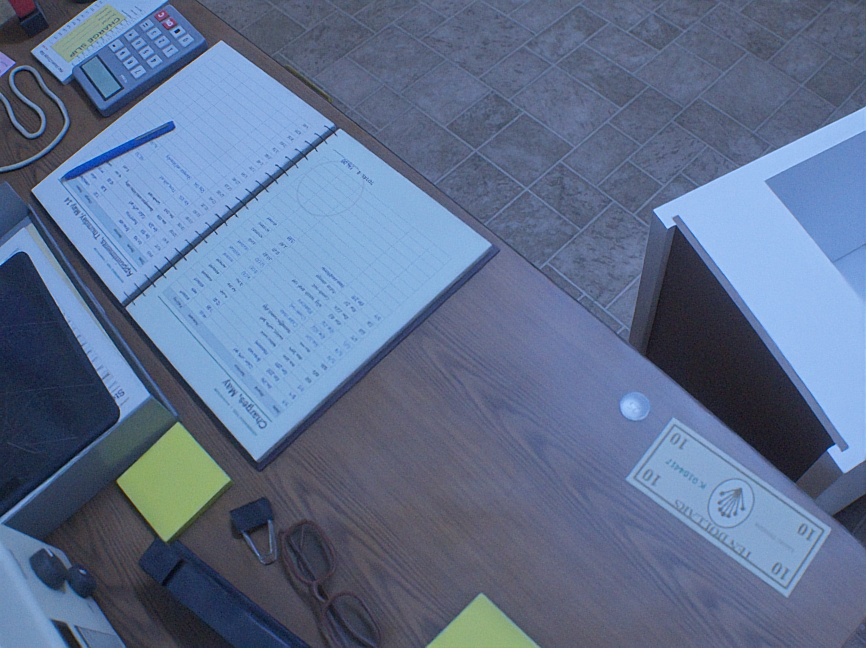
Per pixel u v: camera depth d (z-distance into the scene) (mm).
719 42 1824
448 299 721
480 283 725
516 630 575
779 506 600
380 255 737
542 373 678
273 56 1967
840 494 874
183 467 665
